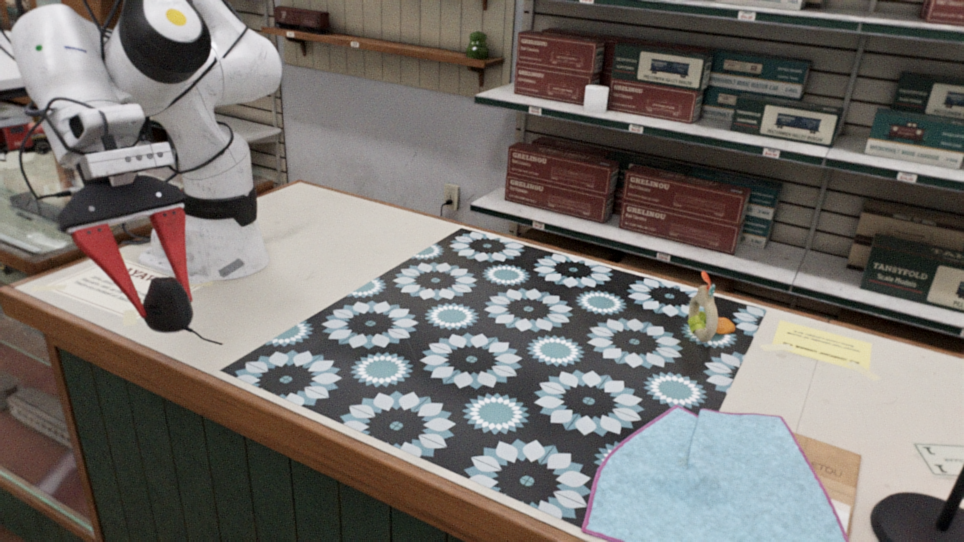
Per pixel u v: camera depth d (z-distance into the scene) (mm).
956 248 2277
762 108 2287
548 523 780
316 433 896
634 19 2608
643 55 2410
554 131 2922
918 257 2205
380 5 3110
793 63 2313
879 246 2255
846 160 2116
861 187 2443
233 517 1180
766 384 1043
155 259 1278
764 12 2078
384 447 876
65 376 1290
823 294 2287
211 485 1178
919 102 2183
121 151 794
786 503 818
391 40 3147
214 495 1188
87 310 1129
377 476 866
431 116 3202
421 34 3063
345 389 976
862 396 1029
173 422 1164
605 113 2492
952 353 1150
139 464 1273
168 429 1183
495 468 852
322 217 1519
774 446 908
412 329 1127
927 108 2179
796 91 2338
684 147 2687
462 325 1146
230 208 1206
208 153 1158
